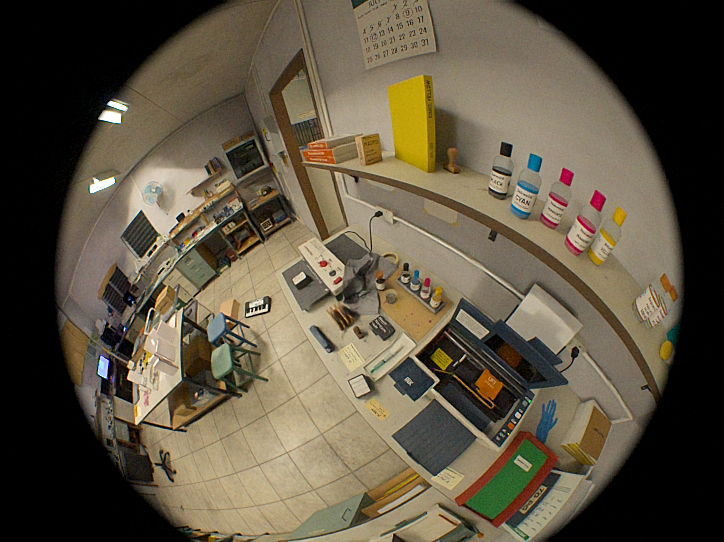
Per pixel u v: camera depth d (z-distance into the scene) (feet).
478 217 0.845
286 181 7.219
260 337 5.314
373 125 1.759
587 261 0.479
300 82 5.458
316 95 1.931
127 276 3.898
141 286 5.049
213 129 4.529
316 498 1.995
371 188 2.754
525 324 1.243
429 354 1.855
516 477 0.651
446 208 1.841
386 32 0.515
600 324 0.657
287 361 4.697
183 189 5.254
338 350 2.239
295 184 6.263
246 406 3.764
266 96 3.064
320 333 2.305
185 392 2.927
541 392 1.280
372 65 0.979
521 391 1.161
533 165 0.508
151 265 5.339
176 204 5.341
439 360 1.787
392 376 1.542
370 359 2.109
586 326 0.831
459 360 1.736
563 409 0.960
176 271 5.806
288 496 1.936
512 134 0.748
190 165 4.827
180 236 6.410
